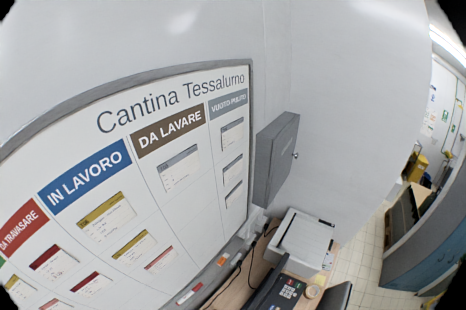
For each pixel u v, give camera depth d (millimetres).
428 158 1602
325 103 630
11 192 55
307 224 937
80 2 67
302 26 504
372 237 1388
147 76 178
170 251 323
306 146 799
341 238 888
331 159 733
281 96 627
